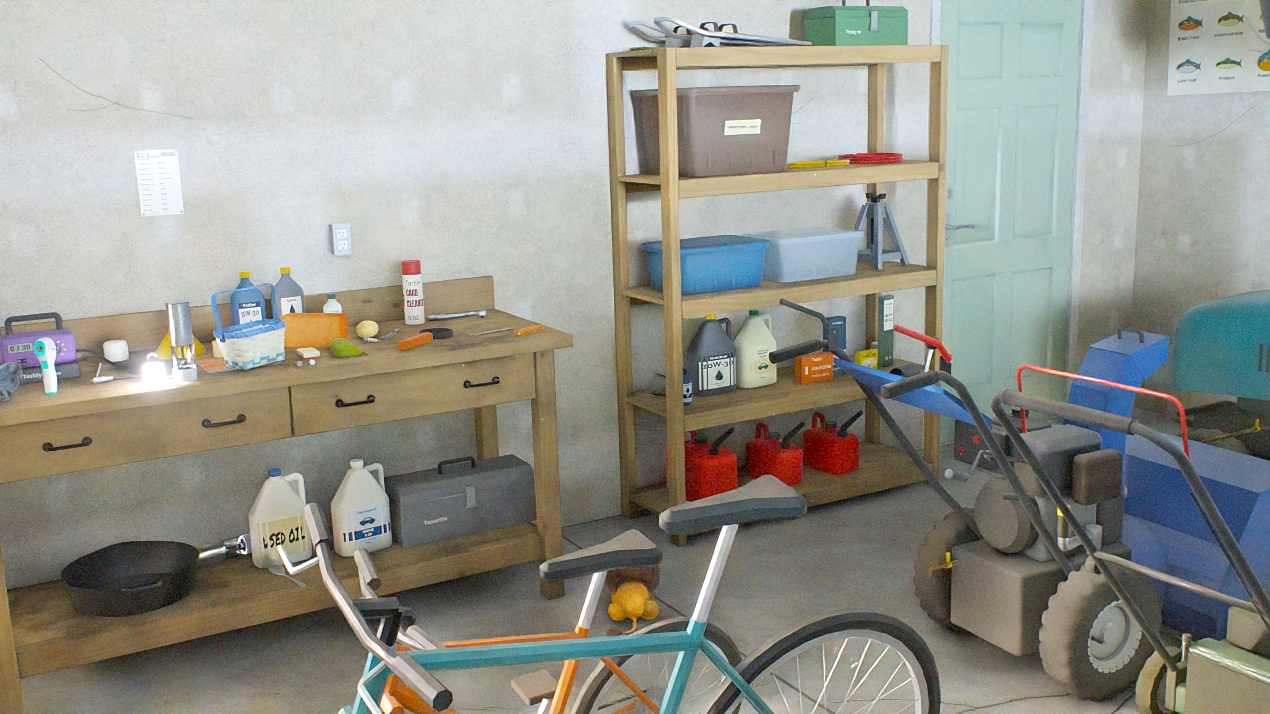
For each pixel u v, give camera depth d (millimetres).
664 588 4191
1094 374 3642
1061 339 6057
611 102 4572
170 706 3475
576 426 4775
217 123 3937
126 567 3849
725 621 3914
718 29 4351
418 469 4477
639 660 3663
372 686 1868
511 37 4380
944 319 5648
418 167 4290
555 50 4472
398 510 4017
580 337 4719
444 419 4496
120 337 3872
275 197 4065
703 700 3410
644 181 4437
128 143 3818
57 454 3295
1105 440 3594
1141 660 3356
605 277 4730
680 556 4476
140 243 3883
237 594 3687
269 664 3715
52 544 3901
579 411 4771
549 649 2023
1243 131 5623
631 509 4883
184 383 3421
